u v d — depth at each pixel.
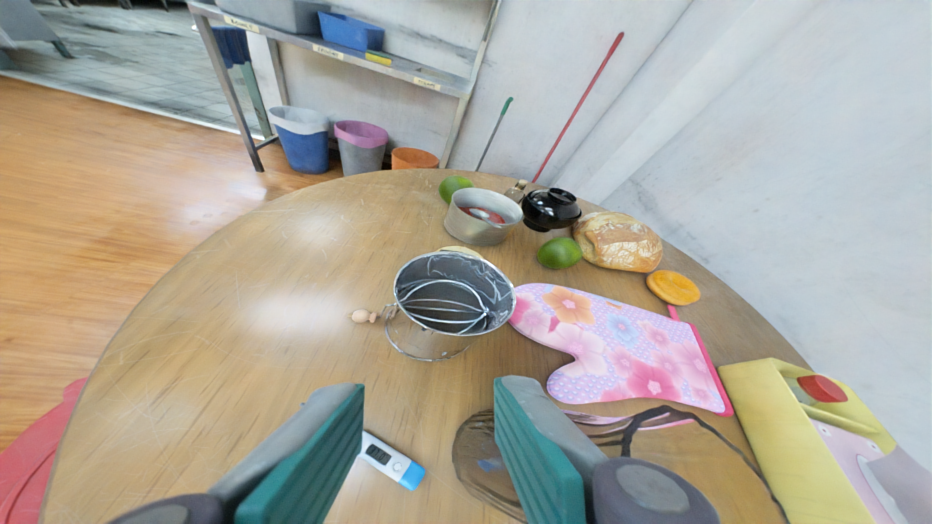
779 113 0.671
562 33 1.236
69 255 0.912
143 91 1.829
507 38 1.262
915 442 0.373
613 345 0.348
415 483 0.203
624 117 1.062
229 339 0.248
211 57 1.050
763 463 0.298
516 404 0.064
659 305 0.480
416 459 0.221
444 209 0.516
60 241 0.938
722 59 0.779
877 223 0.467
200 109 1.864
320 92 1.515
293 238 0.358
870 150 0.504
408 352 0.276
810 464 0.268
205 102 1.957
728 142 0.773
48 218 0.987
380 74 1.421
